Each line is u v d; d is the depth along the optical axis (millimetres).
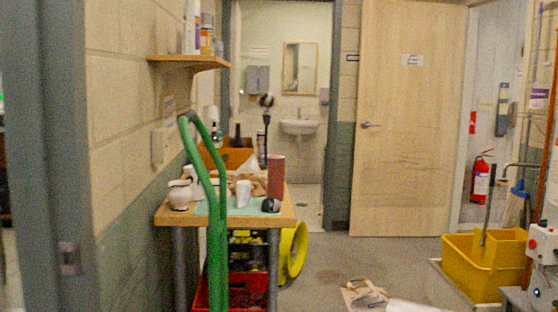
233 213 1428
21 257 794
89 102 848
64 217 783
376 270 3068
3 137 3856
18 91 734
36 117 731
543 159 1779
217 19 3491
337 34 3548
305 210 4471
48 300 799
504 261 2106
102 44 907
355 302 2584
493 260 2073
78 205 779
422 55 3437
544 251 1532
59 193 773
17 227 782
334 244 3556
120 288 1065
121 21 1035
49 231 775
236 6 3613
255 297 1976
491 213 3940
